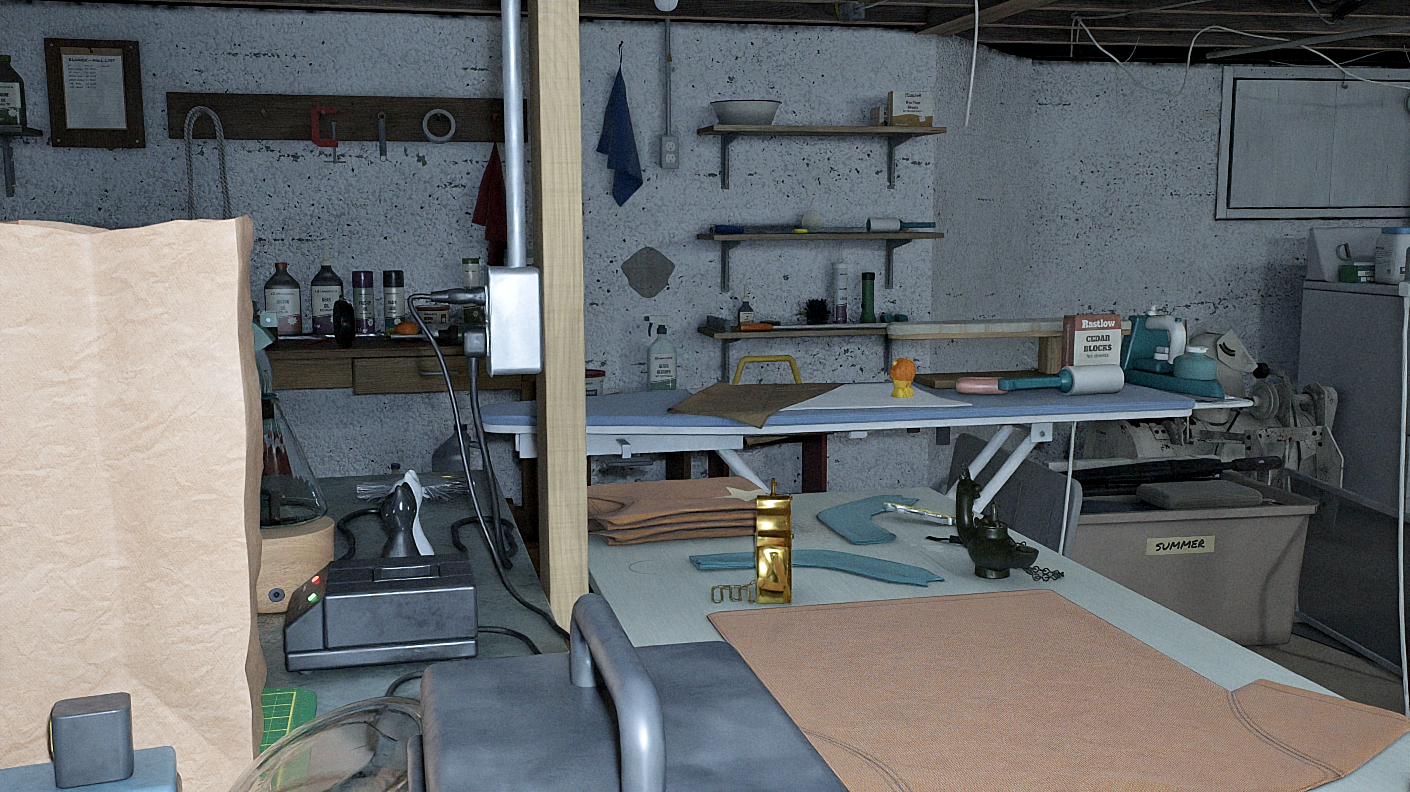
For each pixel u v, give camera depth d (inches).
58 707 29.02
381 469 176.88
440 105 171.72
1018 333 98.78
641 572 63.08
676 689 20.56
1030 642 52.13
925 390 96.84
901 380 92.13
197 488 31.92
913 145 187.67
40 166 162.95
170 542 31.91
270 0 162.63
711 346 184.91
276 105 167.32
